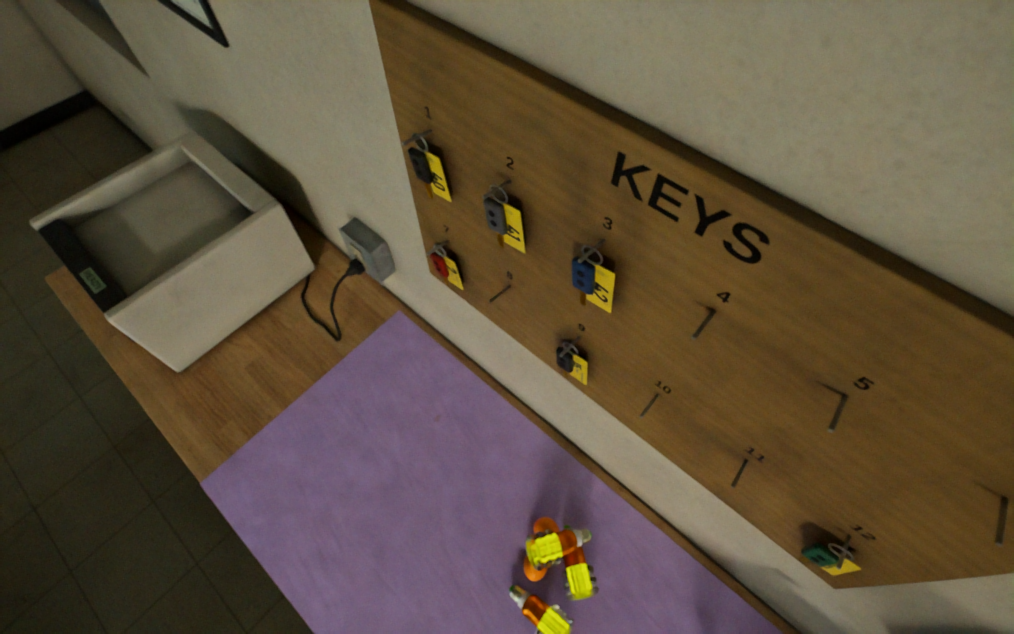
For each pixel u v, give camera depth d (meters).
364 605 0.870
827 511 0.530
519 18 0.404
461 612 0.865
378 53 0.578
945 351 0.320
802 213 0.337
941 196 0.281
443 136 0.565
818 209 0.336
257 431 1.035
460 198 0.634
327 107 0.773
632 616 0.862
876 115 0.277
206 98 1.228
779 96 0.306
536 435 1.033
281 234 1.096
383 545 0.921
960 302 0.300
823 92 0.288
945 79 0.246
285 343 1.145
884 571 0.530
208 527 1.769
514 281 0.683
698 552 0.917
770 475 0.561
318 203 1.155
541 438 1.029
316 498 0.965
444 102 0.521
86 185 2.665
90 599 1.648
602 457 0.962
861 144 0.292
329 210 1.131
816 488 0.516
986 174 0.260
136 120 2.356
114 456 1.900
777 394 0.462
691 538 0.920
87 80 2.651
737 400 0.511
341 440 1.025
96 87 2.582
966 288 0.304
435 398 1.075
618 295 0.535
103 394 2.034
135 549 1.730
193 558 1.716
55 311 2.244
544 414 1.032
